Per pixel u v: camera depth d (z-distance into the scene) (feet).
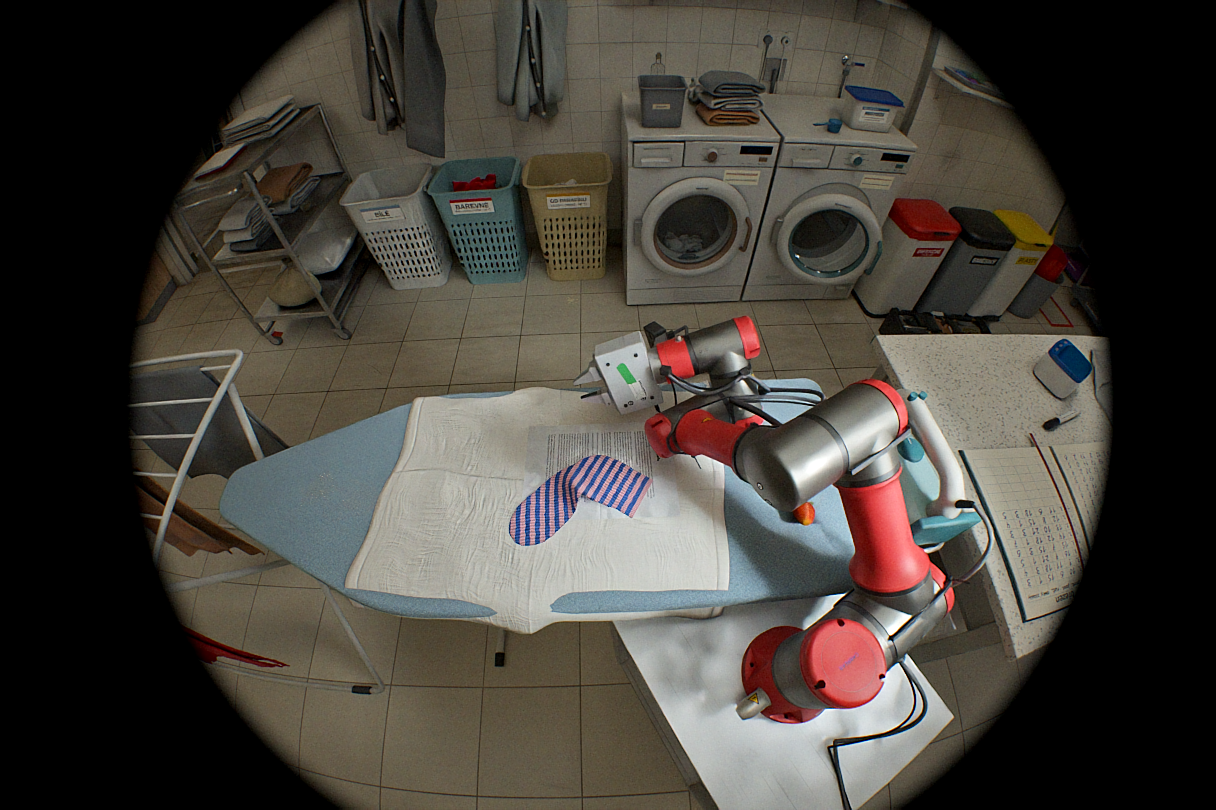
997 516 2.042
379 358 6.673
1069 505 2.046
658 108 4.999
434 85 5.391
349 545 1.963
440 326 7.085
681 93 4.849
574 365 6.546
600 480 2.151
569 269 7.543
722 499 2.098
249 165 4.519
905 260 6.177
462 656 4.206
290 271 6.202
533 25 5.021
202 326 7.295
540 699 3.983
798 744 1.693
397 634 4.313
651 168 5.415
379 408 6.088
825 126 5.399
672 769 3.617
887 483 1.365
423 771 3.558
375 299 7.544
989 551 1.504
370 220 6.408
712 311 7.247
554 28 5.322
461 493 2.120
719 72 5.083
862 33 5.481
